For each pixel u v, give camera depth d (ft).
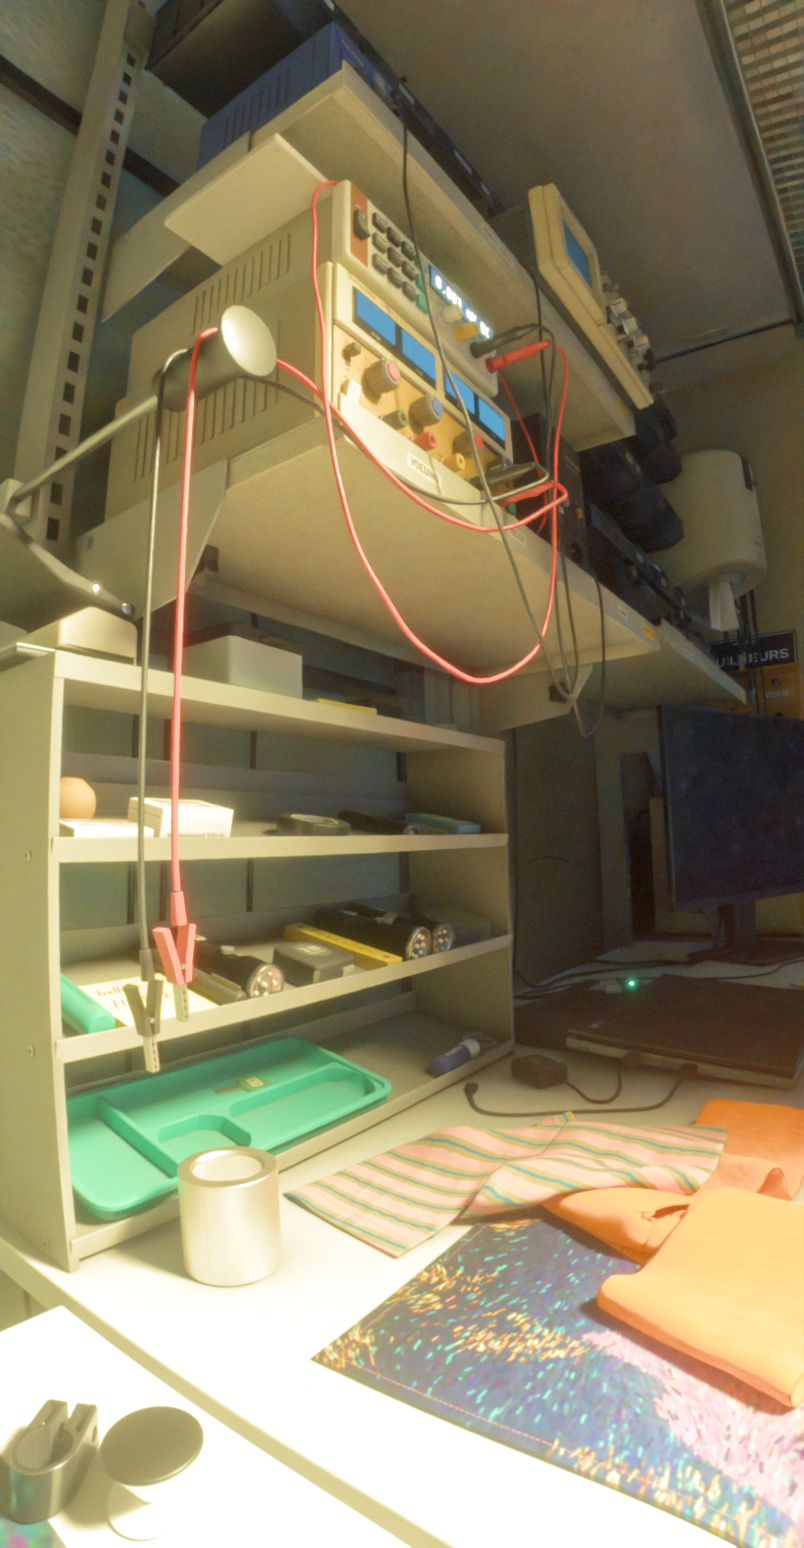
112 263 2.029
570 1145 1.652
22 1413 0.819
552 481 1.861
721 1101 1.869
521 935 4.676
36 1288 1.196
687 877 4.032
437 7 3.482
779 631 6.796
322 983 1.866
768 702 6.204
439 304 1.849
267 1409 0.870
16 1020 1.341
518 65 3.869
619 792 5.395
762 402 7.018
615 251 5.567
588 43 3.694
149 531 1.288
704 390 7.397
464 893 2.881
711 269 5.706
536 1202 1.402
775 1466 0.708
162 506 1.668
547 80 3.974
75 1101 1.668
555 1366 0.945
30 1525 0.659
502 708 3.533
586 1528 0.660
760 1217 1.158
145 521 1.704
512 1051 2.677
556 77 3.948
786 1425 0.767
